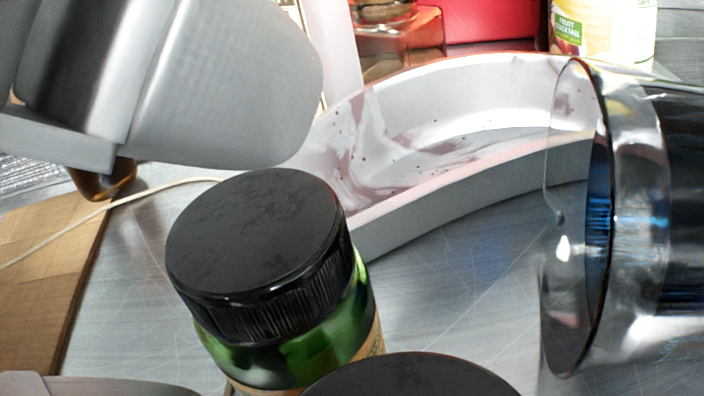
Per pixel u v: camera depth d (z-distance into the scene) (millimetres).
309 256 62
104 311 199
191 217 74
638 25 199
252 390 73
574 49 230
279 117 52
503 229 192
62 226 259
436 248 192
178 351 174
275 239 66
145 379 164
